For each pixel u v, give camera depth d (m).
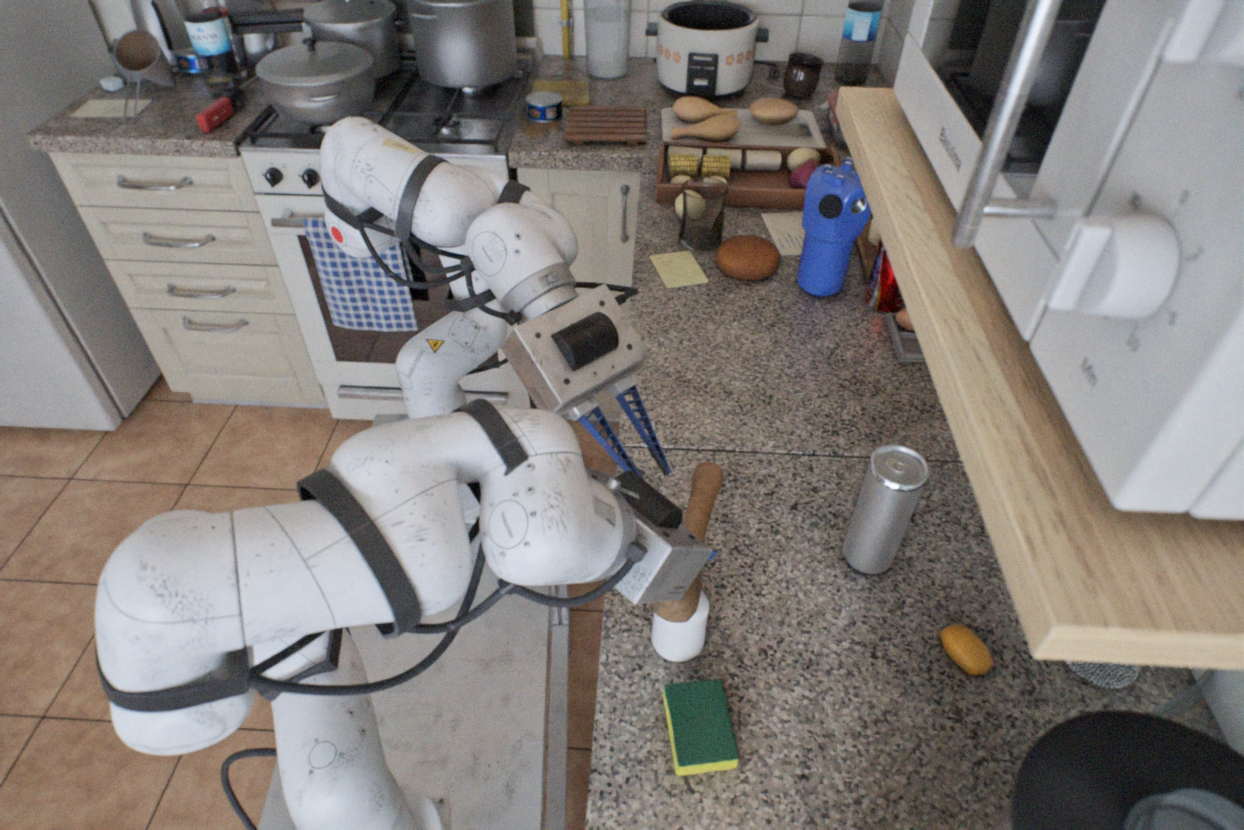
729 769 0.728
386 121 1.779
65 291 2.044
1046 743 0.383
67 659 1.777
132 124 1.776
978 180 0.368
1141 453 0.304
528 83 2.018
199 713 0.457
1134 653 0.306
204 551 0.419
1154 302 0.293
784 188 1.493
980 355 0.419
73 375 2.114
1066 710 0.773
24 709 1.690
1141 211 0.310
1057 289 0.310
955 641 0.808
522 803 0.853
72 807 1.543
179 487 2.160
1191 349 0.278
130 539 0.420
